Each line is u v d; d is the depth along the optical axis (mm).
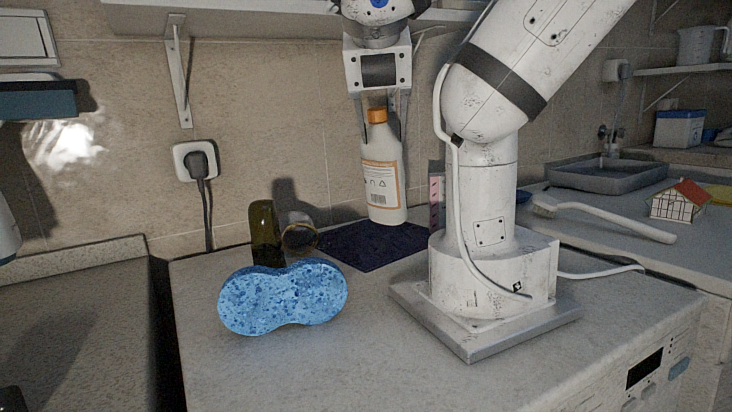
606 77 1260
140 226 698
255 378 389
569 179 1001
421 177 991
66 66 600
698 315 493
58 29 586
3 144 583
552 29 274
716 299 520
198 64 688
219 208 760
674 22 1416
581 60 289
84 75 613
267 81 753
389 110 897
